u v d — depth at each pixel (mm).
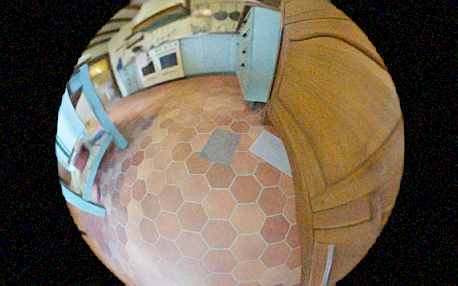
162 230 280
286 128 398
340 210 96
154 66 1185
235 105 890
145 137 639
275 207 378
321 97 182
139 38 648
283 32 214
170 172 478
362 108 62
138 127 725
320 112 198
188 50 1142
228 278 152
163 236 261
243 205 392
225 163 526
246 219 351
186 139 625
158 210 340
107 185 326
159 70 1288
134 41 635
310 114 243
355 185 77
